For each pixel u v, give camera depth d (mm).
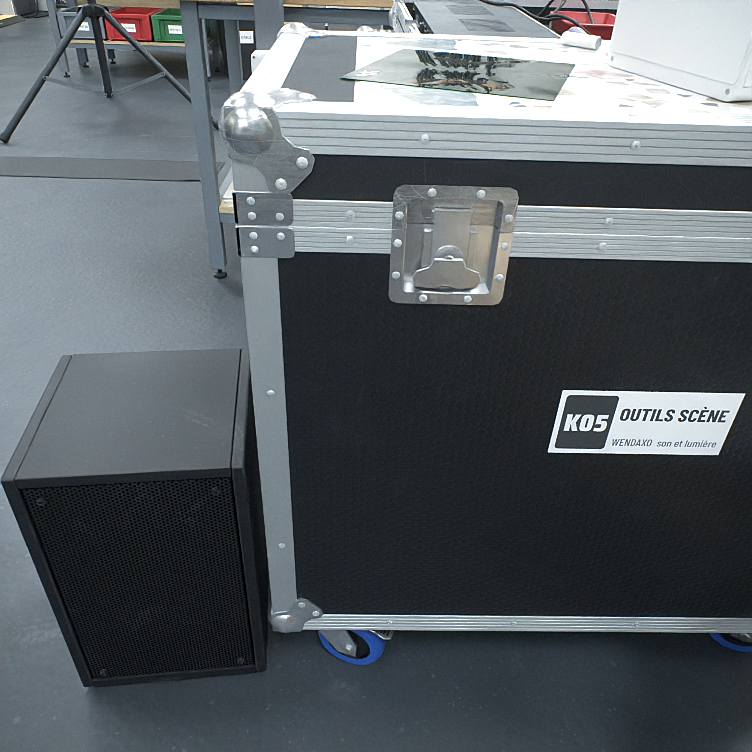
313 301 575
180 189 2558
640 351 610
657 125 492
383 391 632
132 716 877
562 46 791
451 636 991
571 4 1416
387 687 922
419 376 623
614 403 644
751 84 545
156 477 697
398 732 871
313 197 522
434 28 1064
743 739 879
